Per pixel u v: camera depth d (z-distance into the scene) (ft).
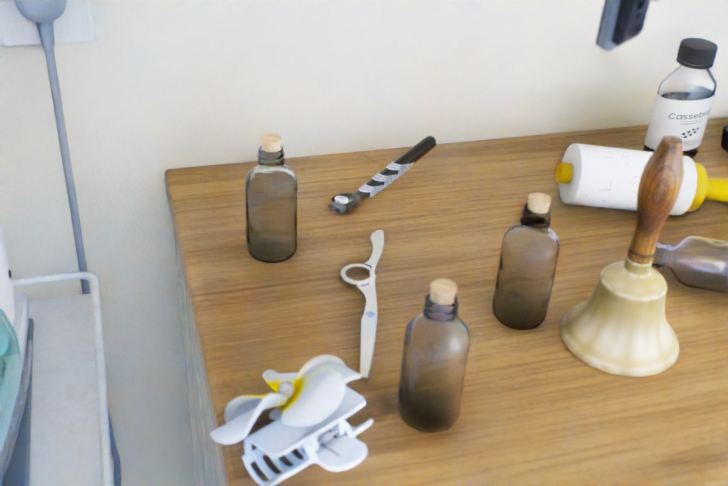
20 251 2.728
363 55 2.669
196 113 2.630
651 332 1.993
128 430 3.247
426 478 1.727
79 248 2.594
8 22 2.251
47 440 1.950
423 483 1.716
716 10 2.913
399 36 2.665
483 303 2.197
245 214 2.492
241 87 2.622
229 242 2.374
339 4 2.560
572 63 2.879
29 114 2.498
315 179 2.671
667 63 2.978
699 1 2.876
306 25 2.569
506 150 2.876
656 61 2.962
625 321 1.979
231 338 2.049
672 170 1.817
